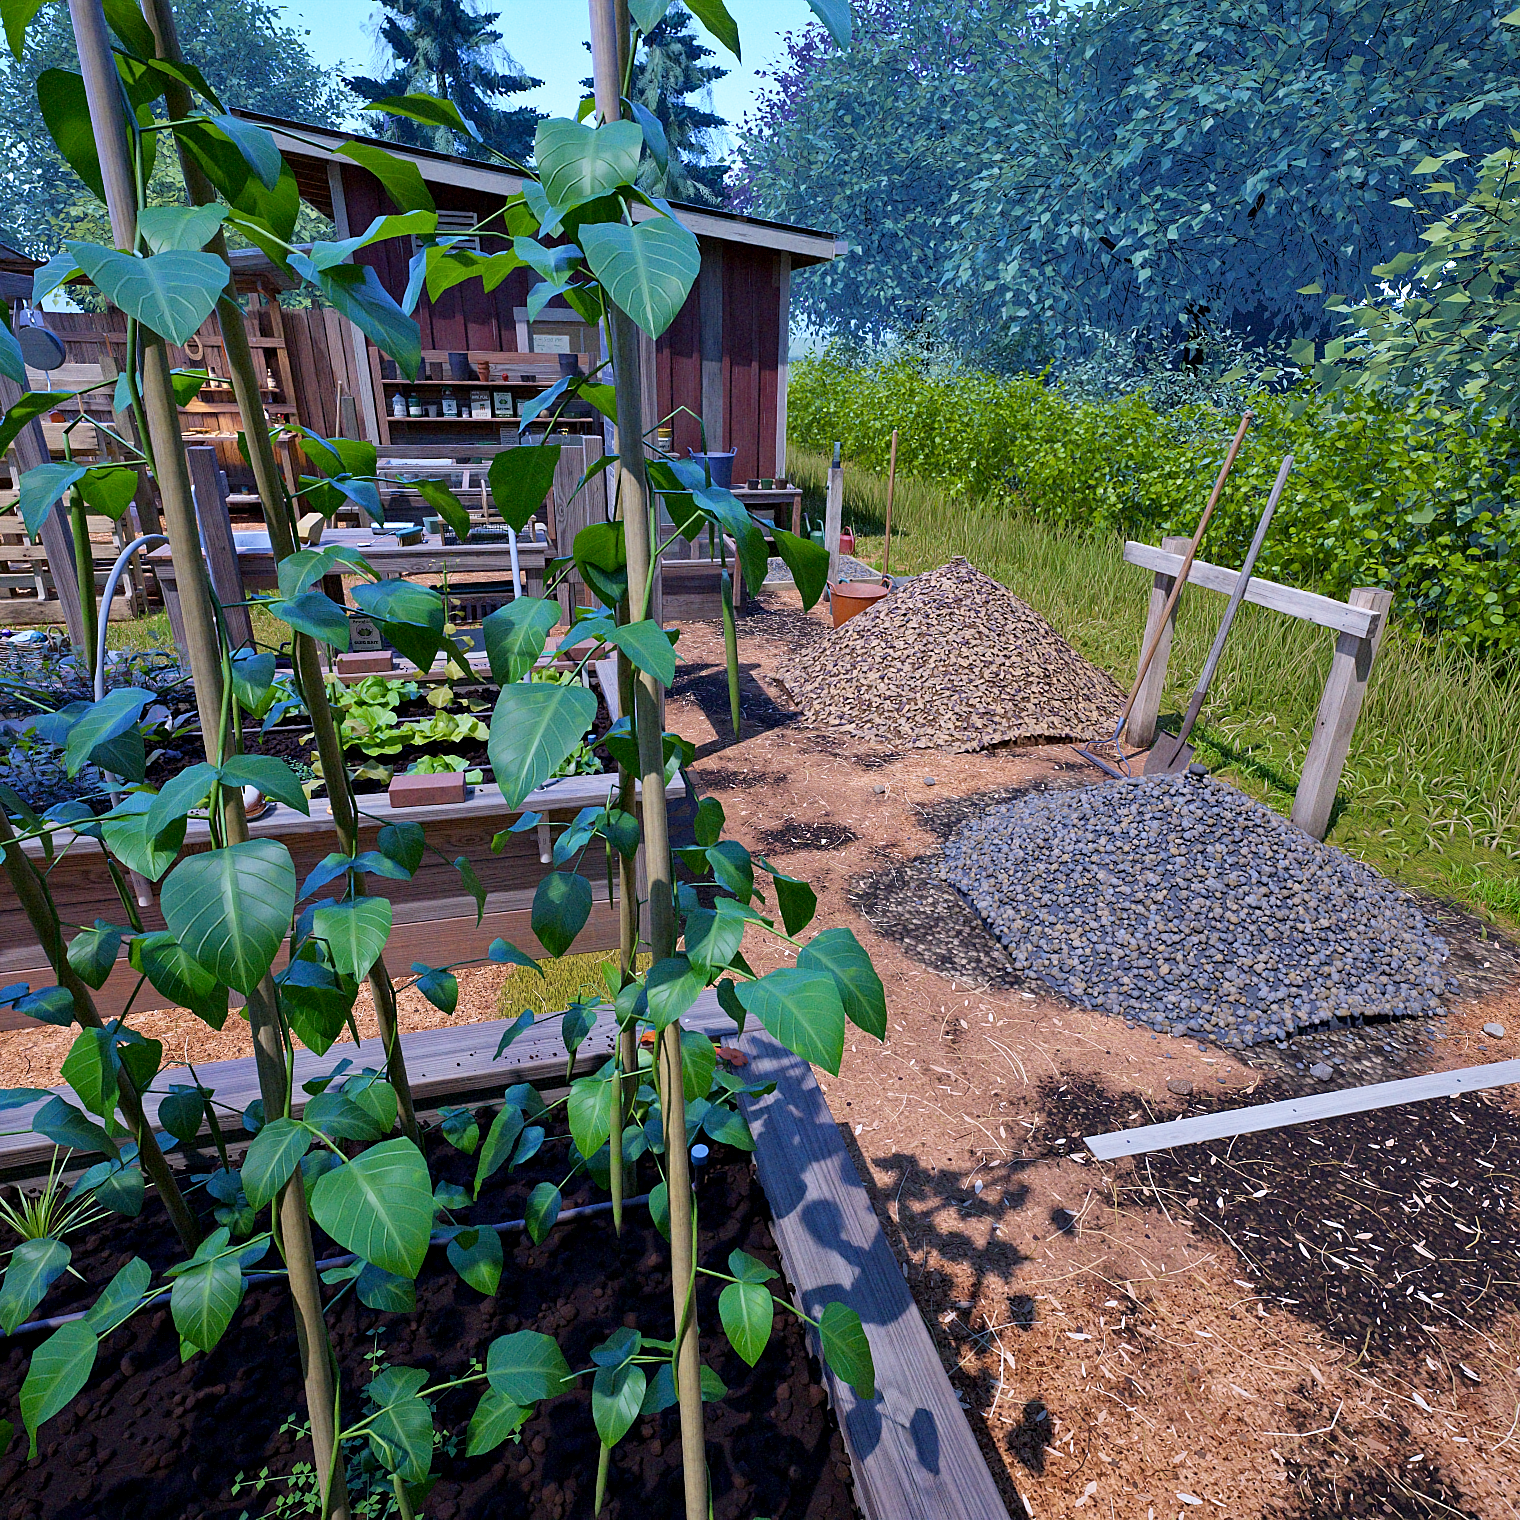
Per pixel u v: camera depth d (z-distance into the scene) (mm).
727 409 8603
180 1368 1278
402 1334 1311
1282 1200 2163
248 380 759
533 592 4765
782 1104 1591
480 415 7954
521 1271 1409
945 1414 1137
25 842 2390
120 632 6158
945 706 4692
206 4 25970
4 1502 1140
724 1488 1150
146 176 738
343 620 686
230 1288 706
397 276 7619
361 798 2644
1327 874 3079
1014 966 2942
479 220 7608
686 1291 839
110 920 2586
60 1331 699
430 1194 623
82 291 22047
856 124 18092
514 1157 1482
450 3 26904
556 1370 852
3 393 4038
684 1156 814
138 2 25238
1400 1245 2063
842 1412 1142
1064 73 12778
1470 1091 2500
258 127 621
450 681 3560
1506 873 3520
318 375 10282
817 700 5025
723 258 8123
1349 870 3210
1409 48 10235
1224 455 8669
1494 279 6786
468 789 2707
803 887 867
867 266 17087
